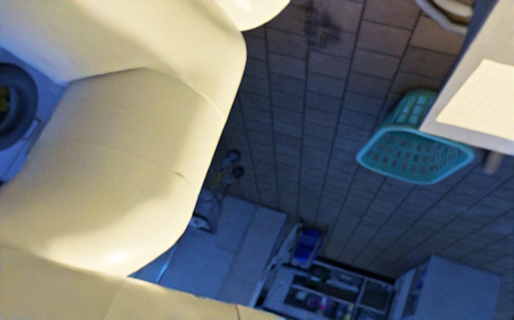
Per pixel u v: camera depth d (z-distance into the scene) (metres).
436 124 0.843
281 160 3.865
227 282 5.130
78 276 0.166
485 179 2.975
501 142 0.828
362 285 7.083
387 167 2.678
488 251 4.316
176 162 0.234
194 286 5.154
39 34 0.214
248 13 0.330
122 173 0.216
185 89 0.244
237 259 5.222
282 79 2.642
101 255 0.215
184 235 5.387
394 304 6.200
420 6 1.750
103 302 0.156
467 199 3.362
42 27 0.211
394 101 2.476
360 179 3.682
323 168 3.722
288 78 2.611
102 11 0.213
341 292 7.312
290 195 4.719
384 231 4.820
